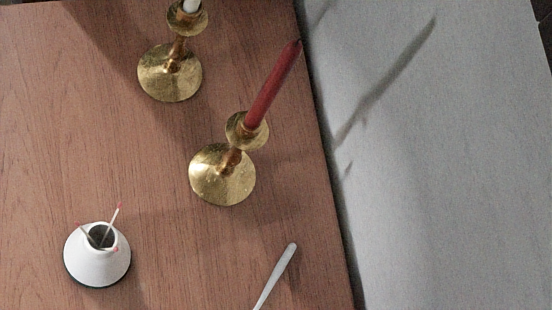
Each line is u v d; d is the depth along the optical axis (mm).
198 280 1073
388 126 968
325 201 1105
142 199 1100
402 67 922
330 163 1151
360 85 1033
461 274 840
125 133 1125
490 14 750
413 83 901
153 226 1091
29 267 1073
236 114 982
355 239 1092
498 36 741
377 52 978
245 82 1148
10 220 1089
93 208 1096
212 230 1091
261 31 1170
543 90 687
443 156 853
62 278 1070
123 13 1172
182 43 1060
